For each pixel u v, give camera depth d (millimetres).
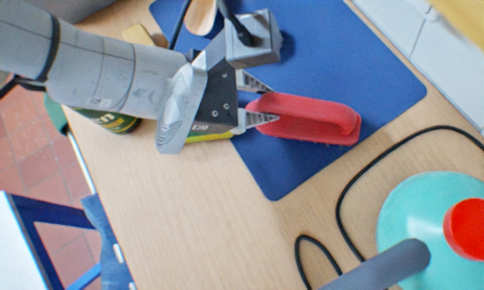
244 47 298
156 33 619
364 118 523
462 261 318
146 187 507
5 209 640
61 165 1497
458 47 447
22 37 266
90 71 304
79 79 300
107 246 546
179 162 519
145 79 333
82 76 301
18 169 1504
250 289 444
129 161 525
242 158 511
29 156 1525
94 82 308
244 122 429
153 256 468
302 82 555
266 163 506
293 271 448
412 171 488
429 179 365
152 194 502
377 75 550
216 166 512
